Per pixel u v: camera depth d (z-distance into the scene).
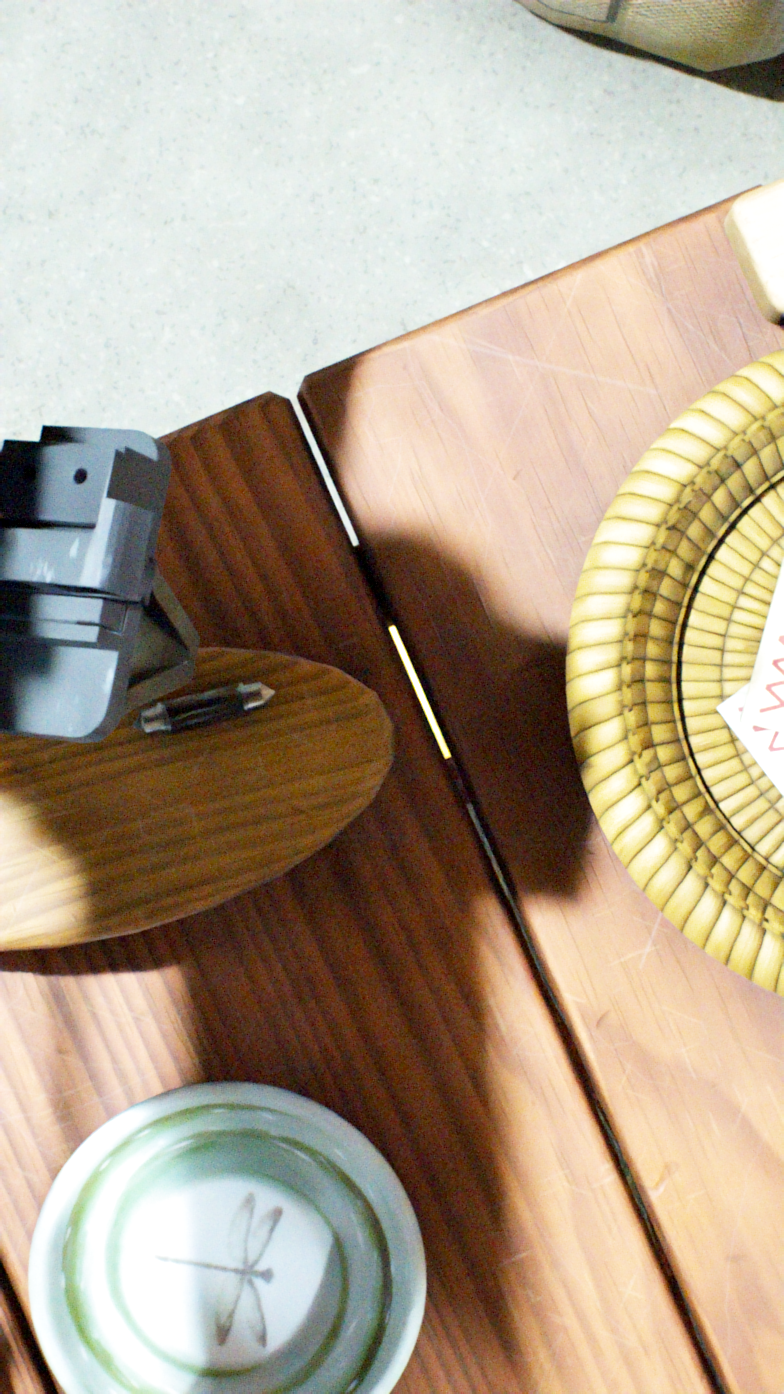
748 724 0.854
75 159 1.387
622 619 0.831
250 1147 0.852
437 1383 0.861
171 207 1.387
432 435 0.864
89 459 0.646
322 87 1.387
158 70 1.387
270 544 0.864
